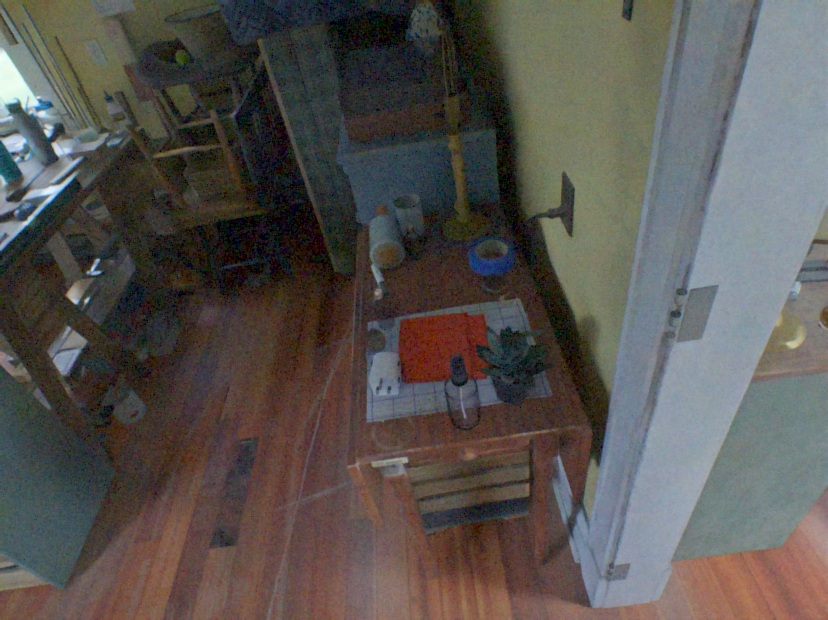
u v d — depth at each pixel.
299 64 1.873
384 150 1.374
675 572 1.321
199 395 2.078
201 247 2.579
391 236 1.246
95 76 2.689
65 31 2.543
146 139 2.622
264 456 1.800
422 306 1.153
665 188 0.549
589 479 1.204
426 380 0.977
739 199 0.500
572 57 0.839
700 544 1.280
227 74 2.313
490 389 0.944
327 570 1.465
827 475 1.079
